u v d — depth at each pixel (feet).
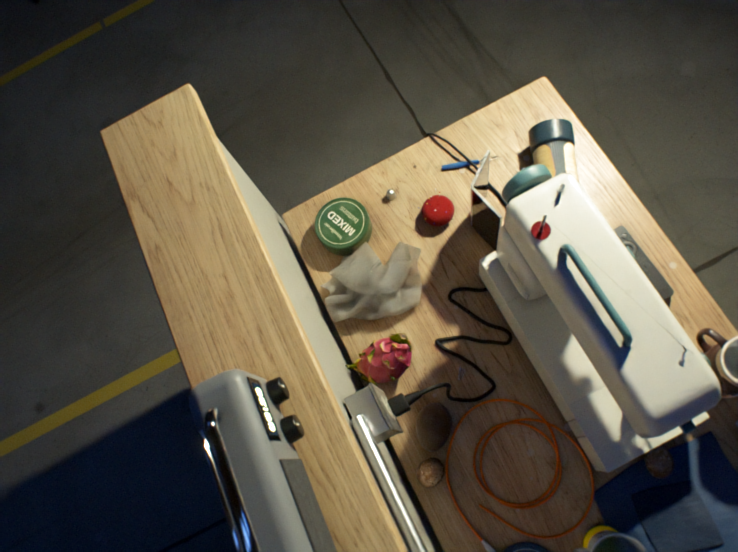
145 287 6.549
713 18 6.377
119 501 5.841
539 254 2.396
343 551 1.917
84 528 5.815
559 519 2.900
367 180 3.677
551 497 2.937
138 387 6.189
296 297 2.829
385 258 3.494
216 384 1.783
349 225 3.449
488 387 3.160
